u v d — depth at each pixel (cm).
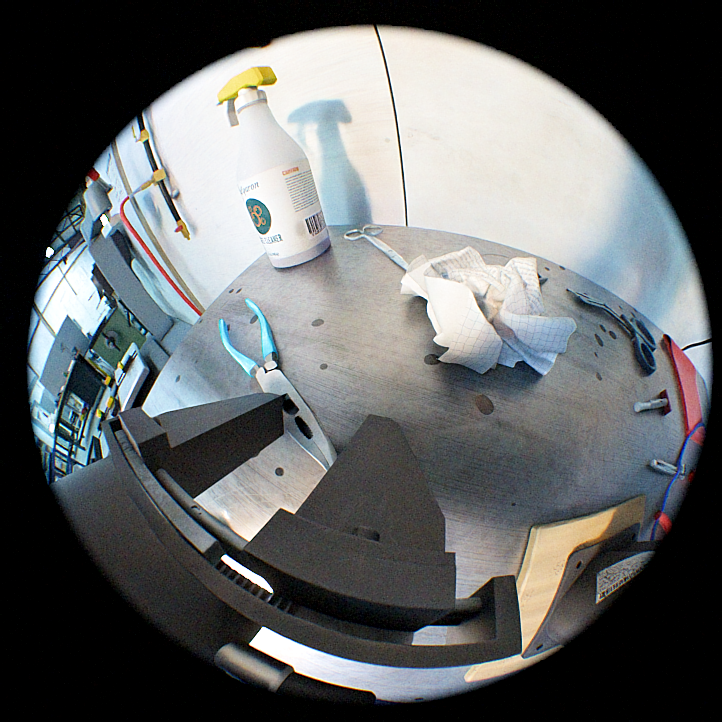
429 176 20.7
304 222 19.5
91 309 251.2
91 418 140.6
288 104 12.5
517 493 8.6
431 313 12.7
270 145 11.2
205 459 6.2
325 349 15.8
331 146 19.9
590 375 11.0
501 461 9.8
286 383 13.4
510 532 7.4
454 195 21.7
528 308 11.5
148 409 15.4
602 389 10.1
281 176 14.1
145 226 47.9
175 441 5.1
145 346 68.3
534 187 14.6
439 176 20.1
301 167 14.7
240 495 10.5
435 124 13.2
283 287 21.5
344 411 13.0
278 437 11.4
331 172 24.3
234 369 16.2
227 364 16.6
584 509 6.3
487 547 7.3
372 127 16.0
